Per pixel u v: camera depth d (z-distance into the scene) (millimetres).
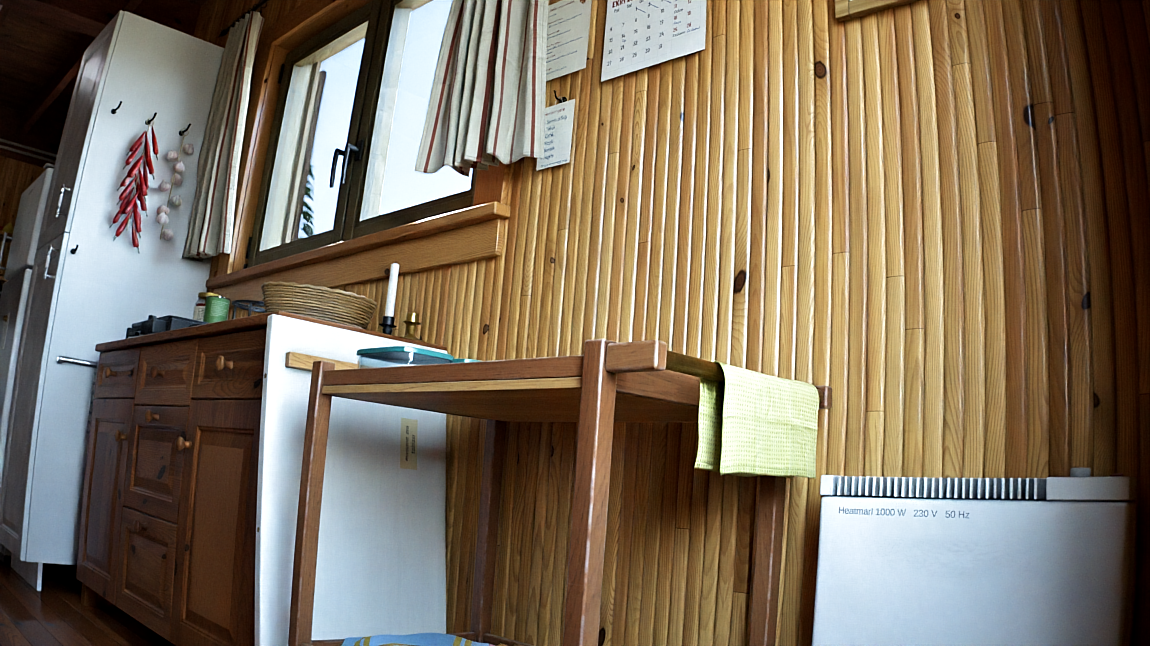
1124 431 1034
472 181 2164
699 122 1641
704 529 1461
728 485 1443
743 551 1396
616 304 1693
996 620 1013
